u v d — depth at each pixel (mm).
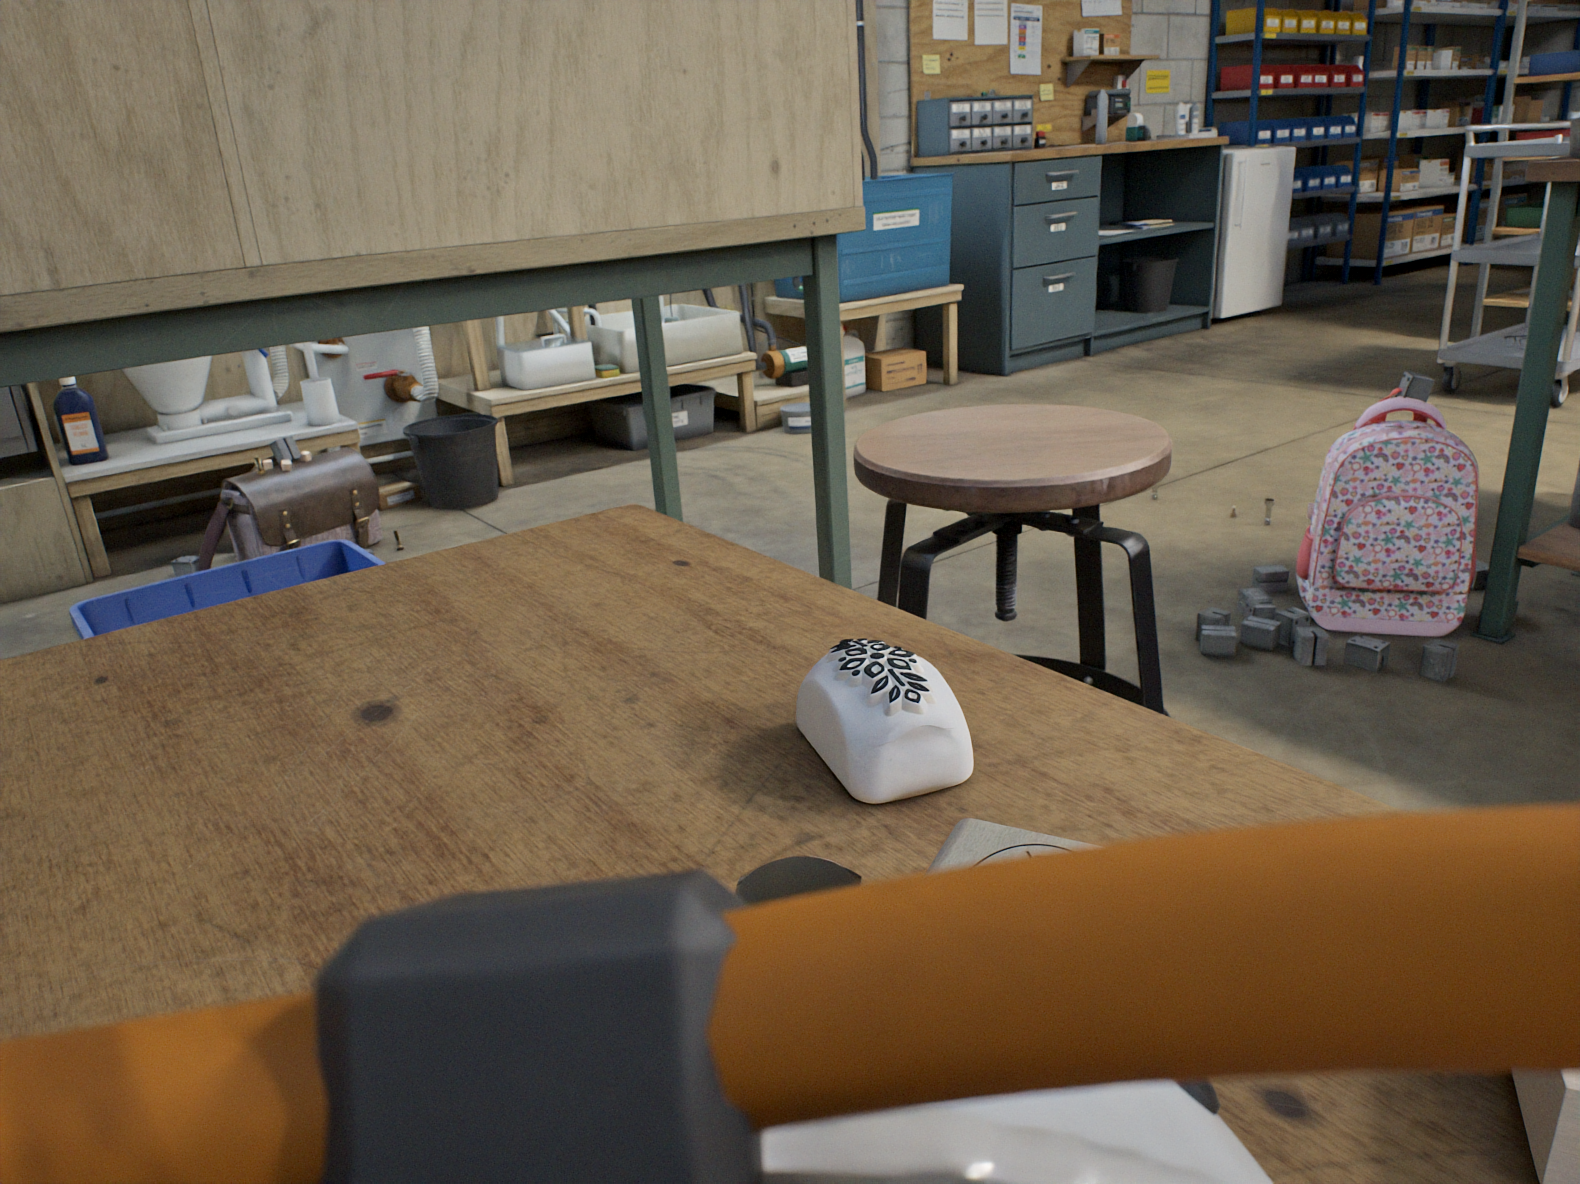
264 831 354
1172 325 5729
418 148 1351
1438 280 7028
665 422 2362
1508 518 2168
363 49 1287
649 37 1486
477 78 1370
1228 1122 229
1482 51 7968
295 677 462
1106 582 2666
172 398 3264
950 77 5147
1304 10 6256
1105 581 2672
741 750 383
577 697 429
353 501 3151
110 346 1251
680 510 2442
